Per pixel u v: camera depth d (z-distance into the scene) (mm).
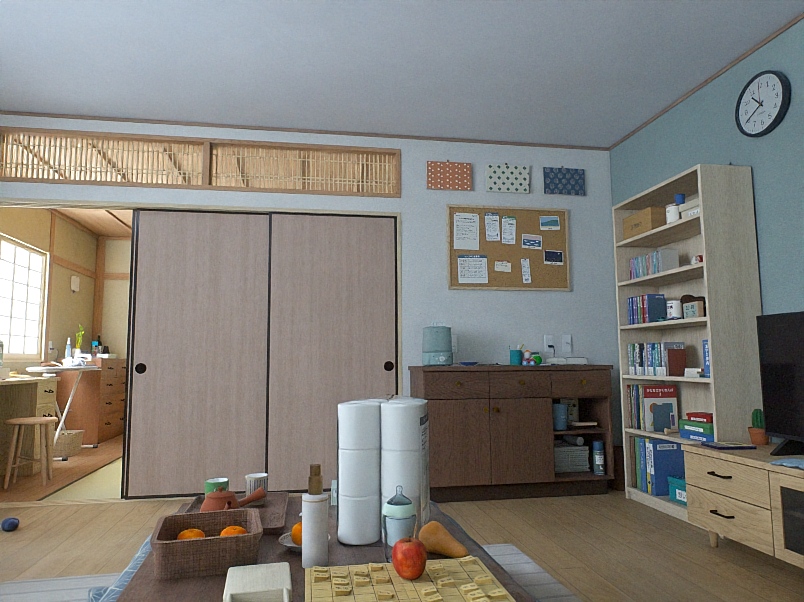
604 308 4025
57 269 5817
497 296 3897
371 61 2932
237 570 1096
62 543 2606
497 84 3187
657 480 3143
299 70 3018
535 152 4057
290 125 3721
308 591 1013
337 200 3774
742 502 2244
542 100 3389
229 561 1144
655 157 3613
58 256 5796
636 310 3390
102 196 3523
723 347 2695
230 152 4118
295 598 1019
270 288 3657
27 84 3147
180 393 3530
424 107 3471
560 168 4051
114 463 4663
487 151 3995
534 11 2521
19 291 5124
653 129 3636
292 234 3718
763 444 2544
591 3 2468
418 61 2936
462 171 3921
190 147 3749
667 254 3201
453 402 3312
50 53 2834
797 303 2566
